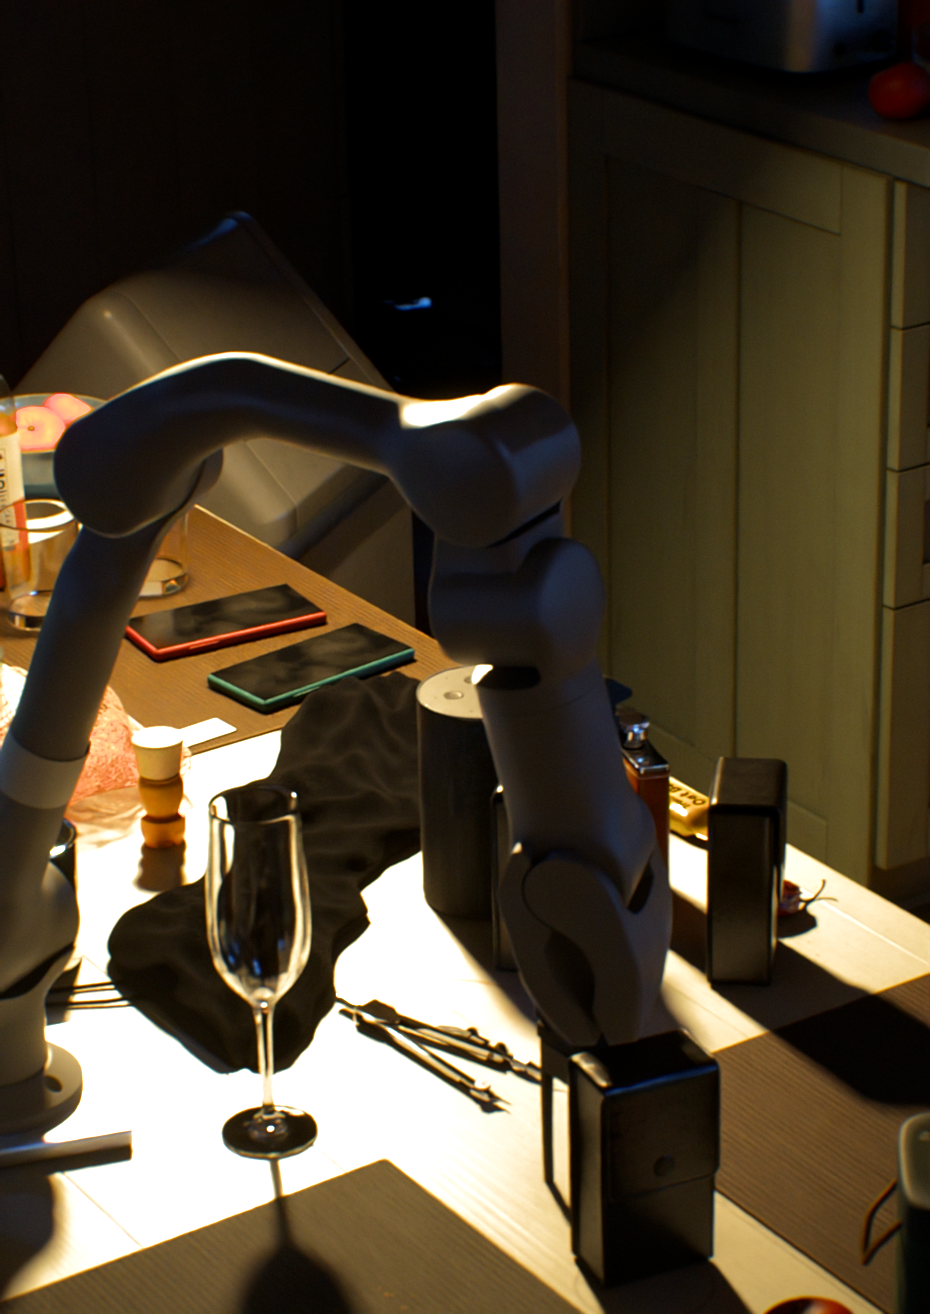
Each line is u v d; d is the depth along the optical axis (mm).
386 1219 1937
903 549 3604
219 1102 2064
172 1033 2143
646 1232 1863
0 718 2471
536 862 1749
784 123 3579
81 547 1856
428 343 5798
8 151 4872
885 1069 2073
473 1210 1946
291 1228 1930
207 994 2140
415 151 6956
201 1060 2111
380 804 2380
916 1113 2026
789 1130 2012
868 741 3701
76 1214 1954
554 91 3887
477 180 6769
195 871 2348
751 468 3775
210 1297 1869
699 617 3917
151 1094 2075
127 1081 2090
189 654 2691
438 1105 2053
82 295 5016
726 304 3728
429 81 7504
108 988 2199
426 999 2174
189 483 1812
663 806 2221
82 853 2379
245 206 5122
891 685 3660
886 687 3667
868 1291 1857
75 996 2190
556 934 1789
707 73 3708
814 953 2216
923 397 3549
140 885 2331
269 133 5103
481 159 6897
